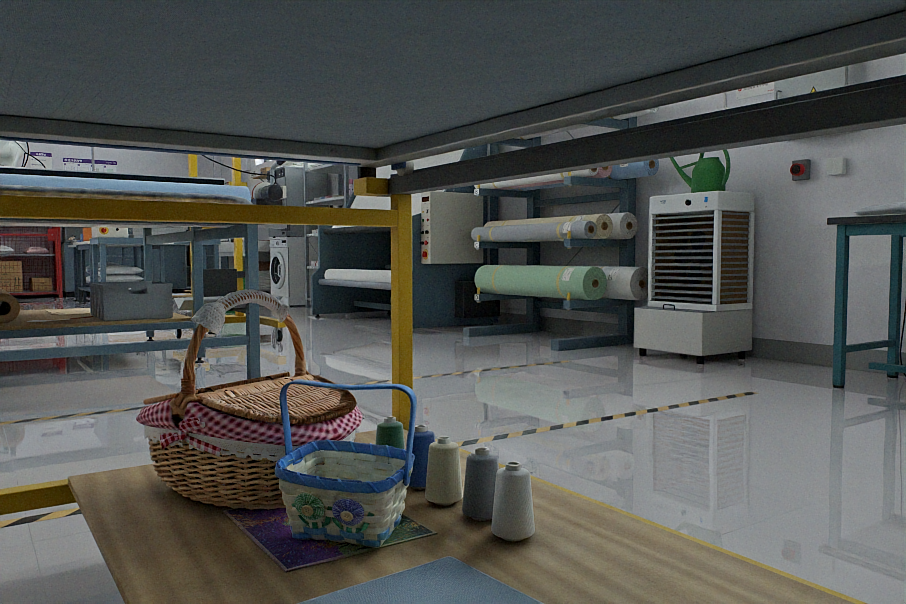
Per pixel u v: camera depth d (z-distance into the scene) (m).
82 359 4.369
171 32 0.788
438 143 1.501
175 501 1.266
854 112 0.869
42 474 2.051
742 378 3.626
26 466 2.130
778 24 0.802
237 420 1.161
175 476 1.246
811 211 4.047
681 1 0.709
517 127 1.289
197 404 1.191
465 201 5.928
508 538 1.070
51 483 1.417
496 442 2.390
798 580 0.985
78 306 9.127
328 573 0.976
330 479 1.016
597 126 5.371
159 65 0.926
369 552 1.045
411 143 1.590
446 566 0.980
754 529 1.624
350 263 7.548
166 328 4.111
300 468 1.129
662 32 0.808
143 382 3.558
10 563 1.454
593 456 2.220
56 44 0.834
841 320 3.326
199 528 1.139
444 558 1.005
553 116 1.210
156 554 1.040
